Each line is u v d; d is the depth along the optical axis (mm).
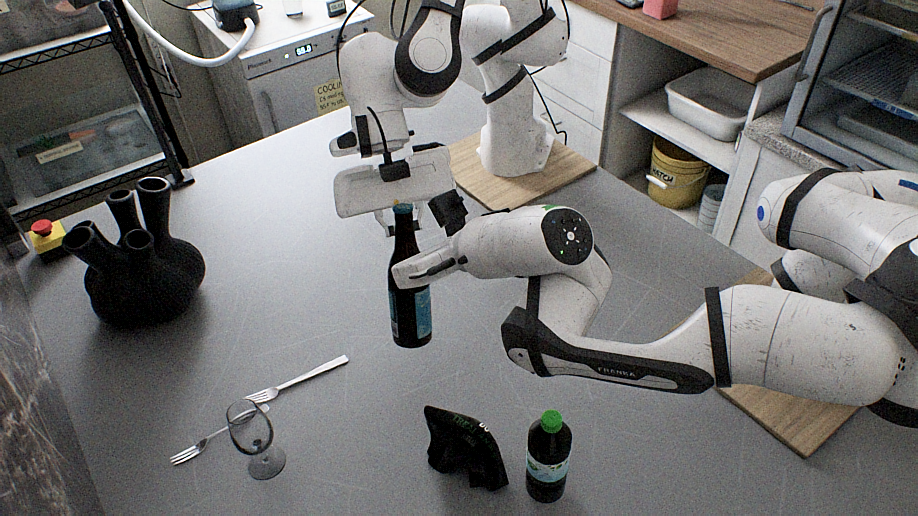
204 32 2374
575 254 765
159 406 1198
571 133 2671
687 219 2544
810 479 1041
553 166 1647
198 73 2629
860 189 927
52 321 1362
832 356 646
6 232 1509
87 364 1276
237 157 1762
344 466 1094
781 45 1925
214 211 1600
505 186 1597
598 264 821
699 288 1346
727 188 2148
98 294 1253
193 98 2674
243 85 2235
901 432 1093
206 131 2786
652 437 1107
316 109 2377
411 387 1202
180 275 1296
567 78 2543
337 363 1244
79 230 1182
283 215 1577
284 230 1537
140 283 1256
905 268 653
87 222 1270
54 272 1469
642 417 1135
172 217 1591
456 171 1650
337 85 2371
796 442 1074
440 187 1075
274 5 2402
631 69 2361
